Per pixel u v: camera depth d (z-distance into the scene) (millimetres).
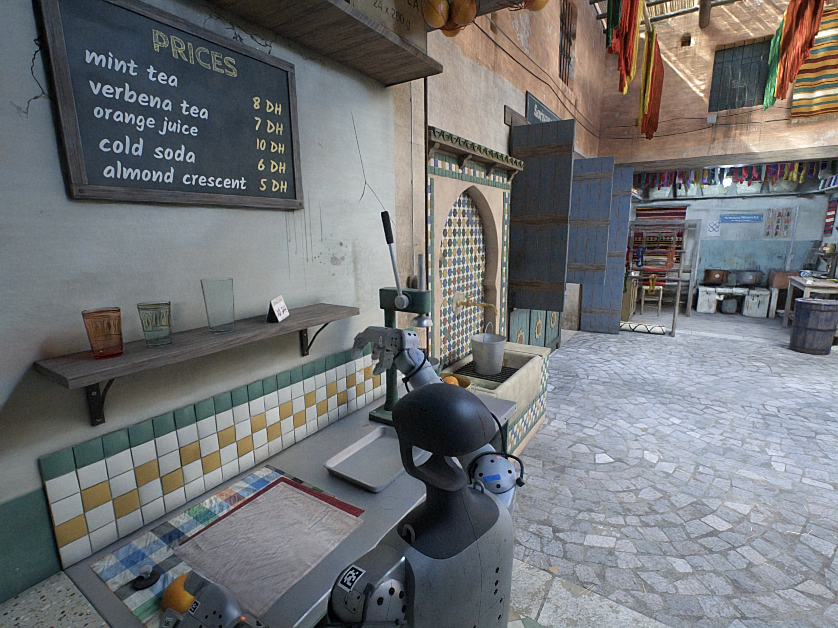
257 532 924
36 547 795
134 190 857
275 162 1144
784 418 3328
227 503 1028
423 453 1233
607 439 3021
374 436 1339
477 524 561
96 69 789
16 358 744
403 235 1724
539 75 3741
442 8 1090
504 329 3323
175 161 925
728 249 7569
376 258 1577
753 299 7015
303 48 1199
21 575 780
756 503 2305
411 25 1249
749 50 5253
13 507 761
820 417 3338
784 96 3820
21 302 742
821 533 2077
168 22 879
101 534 879
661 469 2641
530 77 3564
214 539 904
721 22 5227
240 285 1105
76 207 794
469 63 2644
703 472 2604
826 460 2724
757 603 1695
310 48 1209
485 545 561
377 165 1528
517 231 3361
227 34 1008
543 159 3169
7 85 700
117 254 859
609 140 6134
